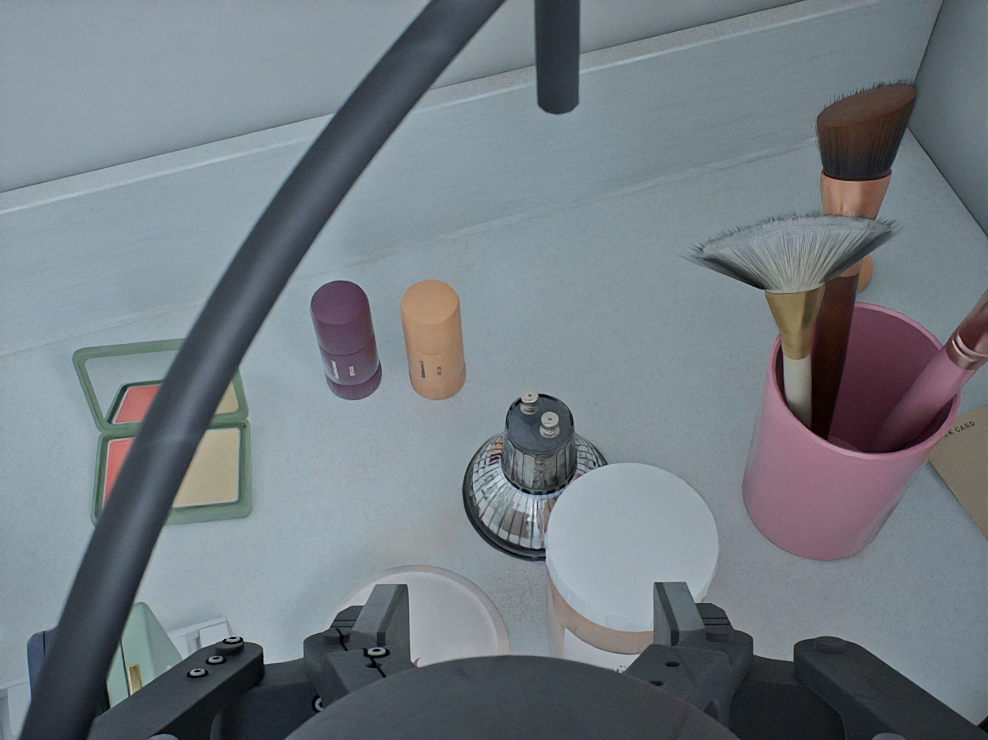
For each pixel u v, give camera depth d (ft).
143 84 1.559
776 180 1.985
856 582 1.581
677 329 1.818
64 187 1.628
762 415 1.459
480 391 1.763
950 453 1.678
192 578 1.605
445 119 1.724
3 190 1.627
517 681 0.397
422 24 0.305
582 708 0.379
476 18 0.309
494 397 1.757
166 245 1.751
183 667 0.665
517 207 1.930
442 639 1.433
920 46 1.923
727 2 1.768
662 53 1.755
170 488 0.278
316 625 1.564
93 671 0.268
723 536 1.623
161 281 1.809
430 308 1.613
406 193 1.822
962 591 1.571
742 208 1.952
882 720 0.571
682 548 1.305
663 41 1.766
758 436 1.496
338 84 1.661
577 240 1.921
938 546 1.608
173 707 0.606
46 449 1.723
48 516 1.663
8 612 1.584
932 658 1.521
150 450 0.276
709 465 1.685
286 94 1.647
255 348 1.816
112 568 0.271
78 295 1.777
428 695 0.393
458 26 0.307
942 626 1.545
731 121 1.925
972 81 1.841
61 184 1.631
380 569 1.607
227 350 0.284
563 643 1.436
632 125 1.859
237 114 1.648
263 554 1.623
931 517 1.632
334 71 1.641
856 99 1.263
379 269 1.897
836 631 1.544
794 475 1.442
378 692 0.412
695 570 1.291
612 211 1.954
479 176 1.843
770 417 1.425
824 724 0.660
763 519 1.585
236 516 1.645
